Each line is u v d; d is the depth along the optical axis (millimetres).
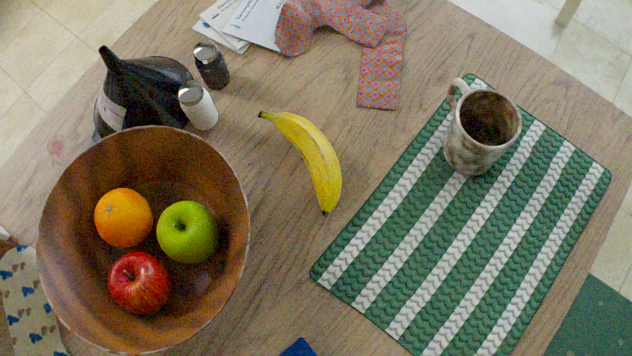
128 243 552
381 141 628
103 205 541
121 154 579
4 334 564
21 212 627
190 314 523
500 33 680
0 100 1615
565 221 570
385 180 607
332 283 565
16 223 621
